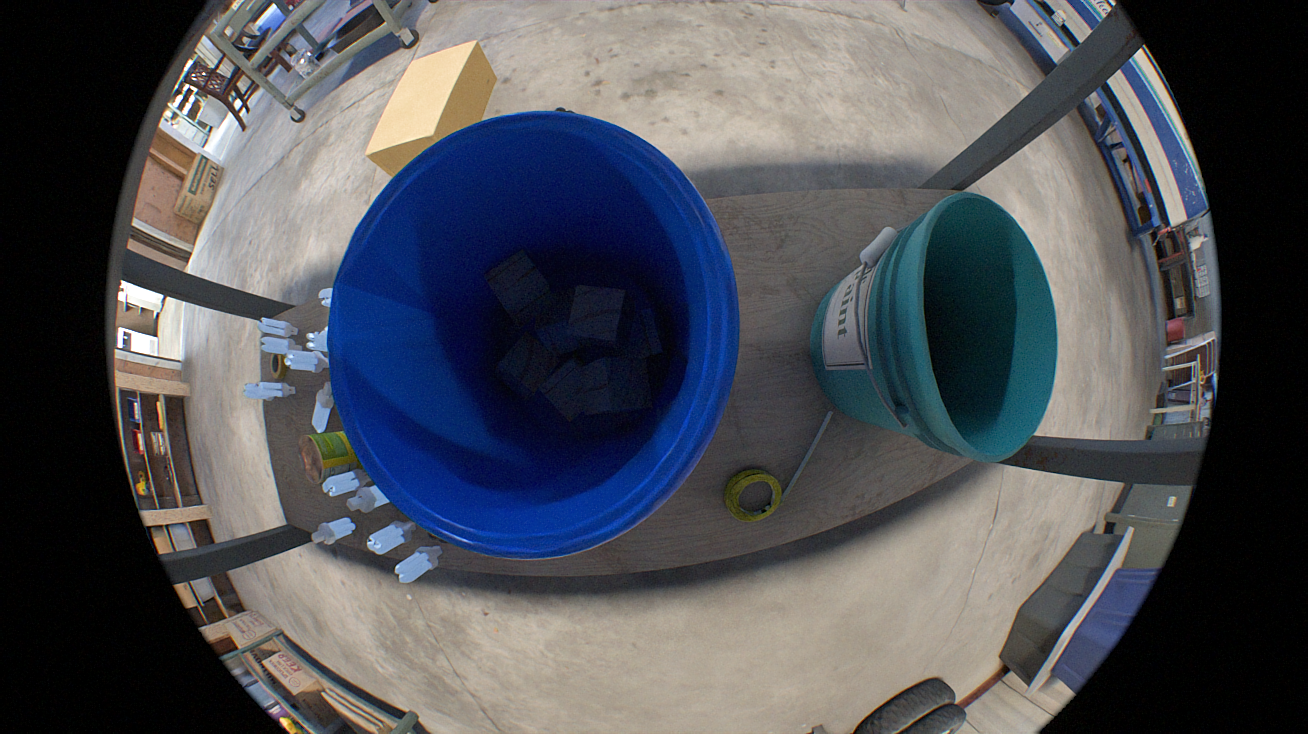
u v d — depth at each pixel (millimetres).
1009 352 264
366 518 379
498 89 755
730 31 792
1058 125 853
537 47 783
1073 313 663
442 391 271
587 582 570
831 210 460
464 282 308
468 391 314
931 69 809
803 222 456
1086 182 792
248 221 724
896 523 583
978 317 319
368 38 653
